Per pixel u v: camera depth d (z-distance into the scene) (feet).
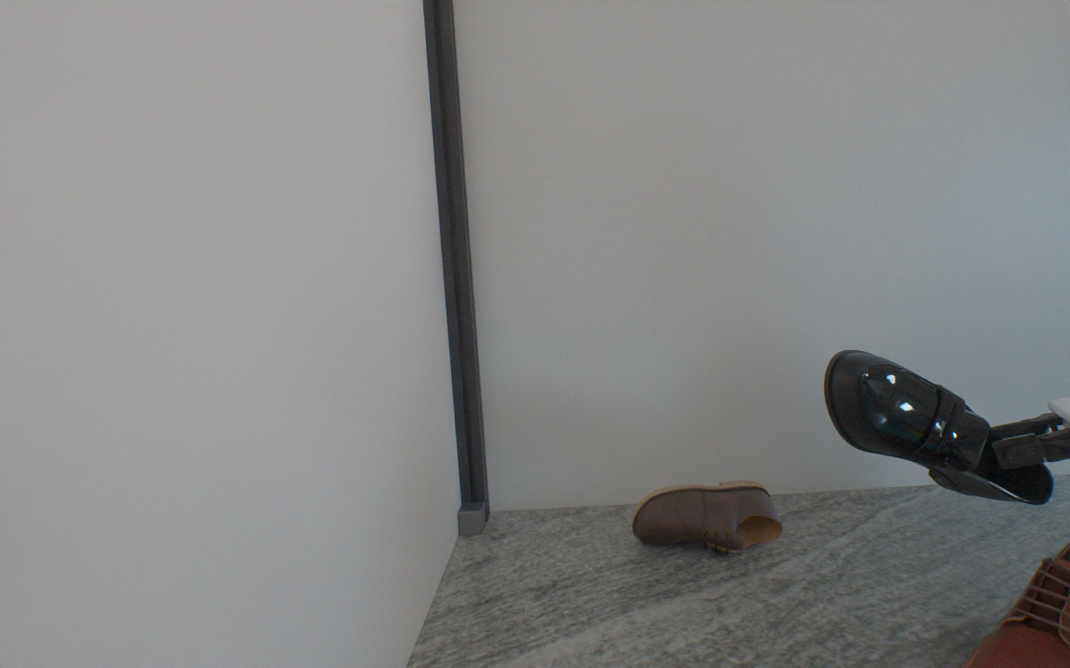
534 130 2.771
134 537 0.690
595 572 2.262
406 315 2.013
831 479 2.919
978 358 2.855
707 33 2.722
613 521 2.739
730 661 1.679
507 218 2.812
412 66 2.324
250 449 0.963
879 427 1.769
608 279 2.835
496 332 2.864
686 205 2.798
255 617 0.942
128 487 0.686
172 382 0.778
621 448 2.913
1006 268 2.812
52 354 0.592
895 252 2.810
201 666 0.796
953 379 2.866
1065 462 2.901
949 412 1.780
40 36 0.596
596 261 2.827
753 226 2.804
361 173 1.620
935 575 2.059
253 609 0.938
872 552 2.264
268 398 1.033
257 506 0.973
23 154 0.570
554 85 2.751
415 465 2.010
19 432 0.549
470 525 2.686
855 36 2.716
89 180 0.654
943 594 1.936
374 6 1.835
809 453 2.907
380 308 1.722
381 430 1.662
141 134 0.744
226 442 0.895
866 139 2.761
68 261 0.619
